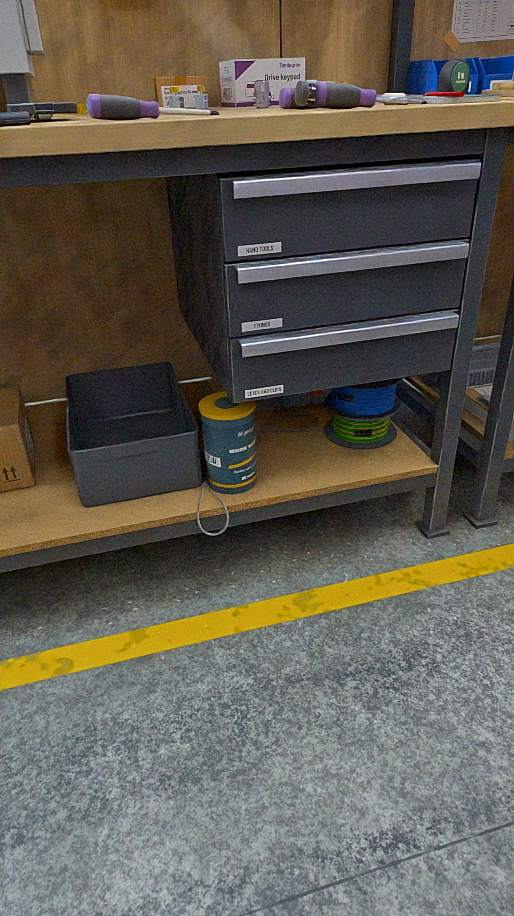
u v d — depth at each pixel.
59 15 1.313
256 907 0.814
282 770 0.974
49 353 1.664
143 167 0.905
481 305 1.963
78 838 0.898
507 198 1.803
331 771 0.970
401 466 1.362
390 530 1.487
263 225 0.993
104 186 1.498
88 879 0.851
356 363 1.170
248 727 1.042
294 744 1.012
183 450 1.259
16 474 1.319
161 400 1.622
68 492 1.321
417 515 1.534
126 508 1.262
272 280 1.043
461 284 1.147
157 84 1.290
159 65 1.406
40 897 0.835
